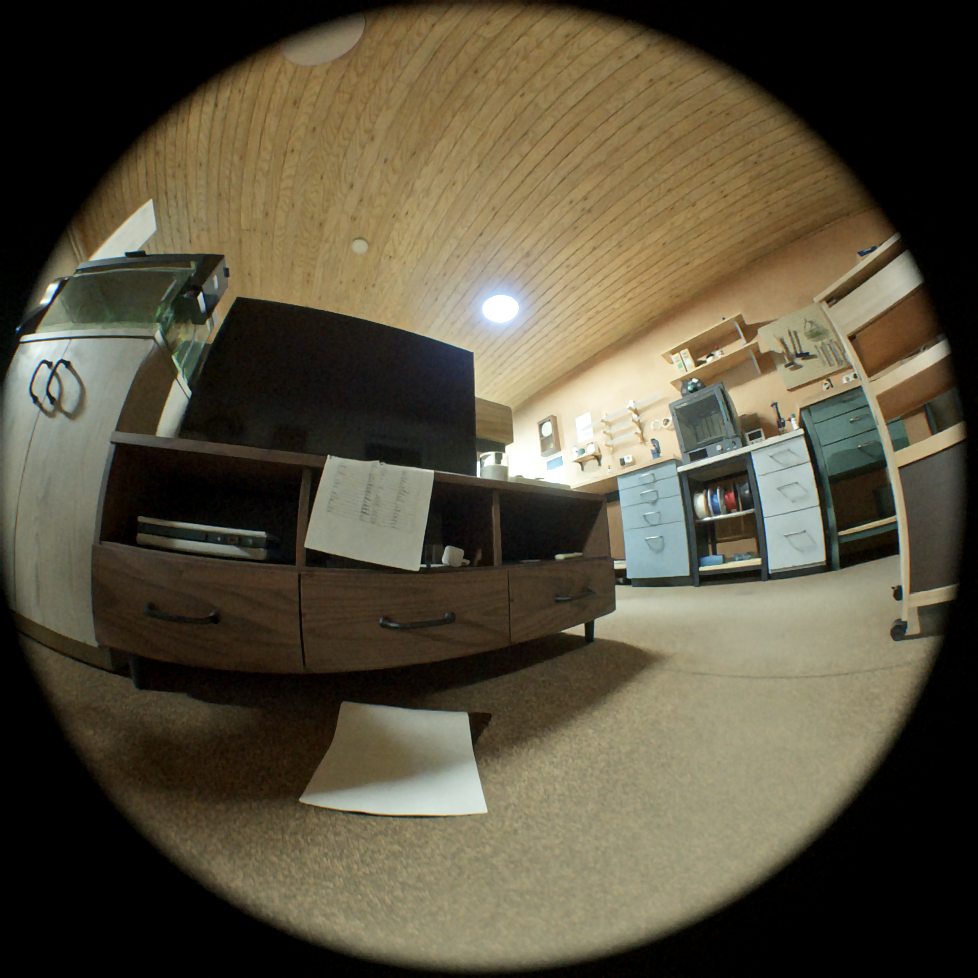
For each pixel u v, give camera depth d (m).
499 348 2.845
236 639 0.311
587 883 0.070
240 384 0.580
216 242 1.054
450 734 0.340
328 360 0.735
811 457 1.073
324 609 0.406
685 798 0.135
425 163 0.993
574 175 1.050
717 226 1.102
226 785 0.124
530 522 1.192
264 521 0.691
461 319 2.413
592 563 0.773
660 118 0.502
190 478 0.476
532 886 0.077
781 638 0.401
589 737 0.313
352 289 1.919
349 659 0.403
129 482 0.295
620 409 2.610
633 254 1.587
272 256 1.394
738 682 0.324
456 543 0.818
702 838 0.072
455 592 0.539
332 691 0.463
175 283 0.353
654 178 0.930
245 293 1.626
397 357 0.865
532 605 0.629
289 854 0.074
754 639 0.466
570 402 3.211
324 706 0.395
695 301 1.838
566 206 1.287
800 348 1.084
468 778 0.245
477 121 0.734
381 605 0.459
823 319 0.858
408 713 0.370
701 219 1.103
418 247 1.624
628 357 2.529
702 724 0.256
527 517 1.196
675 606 1.040
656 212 1.180
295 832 0.105
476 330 2.569
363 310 2.173
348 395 0.751
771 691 0.246
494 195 1.243
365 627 0.434
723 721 0.240
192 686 0.295
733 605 0.809
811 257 0.771
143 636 0.210
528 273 1.899
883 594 0.239
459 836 0.145
